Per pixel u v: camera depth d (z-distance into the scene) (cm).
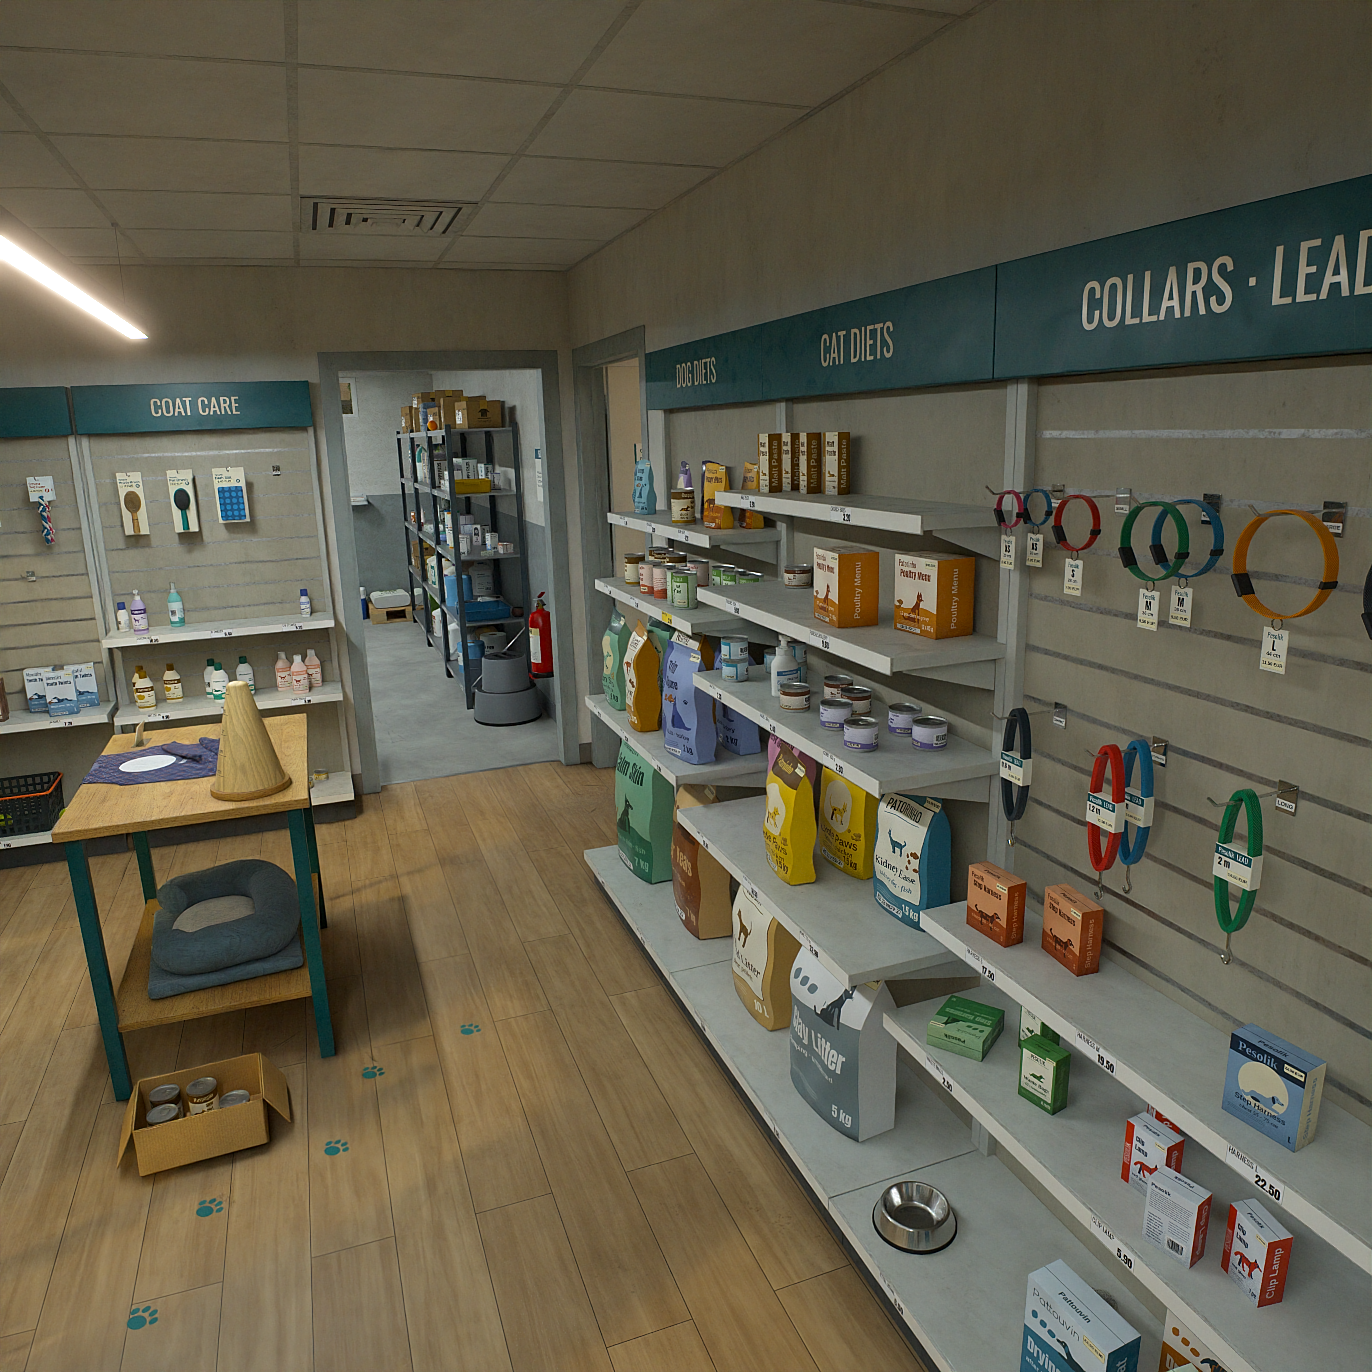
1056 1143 163.7
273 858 425.7
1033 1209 204.0
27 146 248.4
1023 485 185.3
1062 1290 156.0
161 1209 228.2
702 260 326.3
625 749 372.4
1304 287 122.6
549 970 330.7
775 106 242.5
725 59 210.7
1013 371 175.9
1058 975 175.5
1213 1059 150.3
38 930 365.0
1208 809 155.7
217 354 437.4
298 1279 208.2
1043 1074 170.6
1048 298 165.5
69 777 449.5
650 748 313.3
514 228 378.6
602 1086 270.5
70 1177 238.5
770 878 243.0
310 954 277.8
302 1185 235.6
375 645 865.4
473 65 209.3
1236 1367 124.3
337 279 448.1
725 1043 264.8
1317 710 136.1
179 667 456.6
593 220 369.1
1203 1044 154.1
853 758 205.0
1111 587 170.2
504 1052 286.7
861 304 220.1
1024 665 194.1
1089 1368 148.4
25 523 422.5
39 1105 265.6
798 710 238.9
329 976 329.9
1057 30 169.3
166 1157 237.2
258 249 398.5
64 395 411.3
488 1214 225.8
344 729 486.9
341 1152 246.8
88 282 266.6
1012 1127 167.9
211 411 432.3
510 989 319.8
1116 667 171.2
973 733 212.1
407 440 1001.8
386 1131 254.2
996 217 190.2
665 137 266.7
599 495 498.2
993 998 206.6
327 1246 217.1
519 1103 264.2
